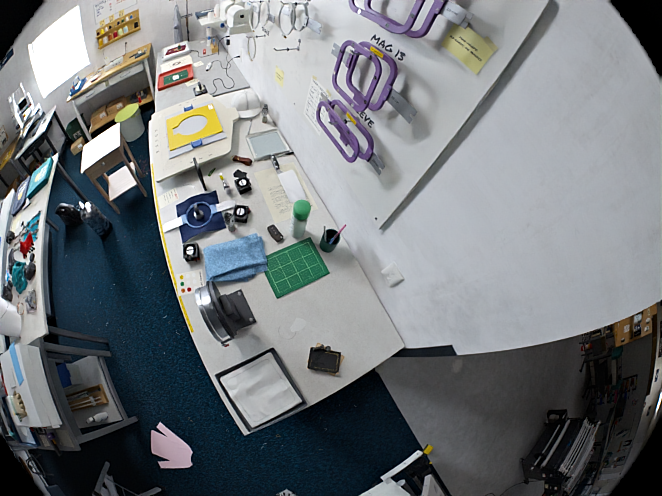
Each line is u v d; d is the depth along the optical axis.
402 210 0.685
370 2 0.356
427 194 0.574
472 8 0.209
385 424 1.563
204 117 1.115
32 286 0.606
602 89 0.098
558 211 0.279
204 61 1.491
